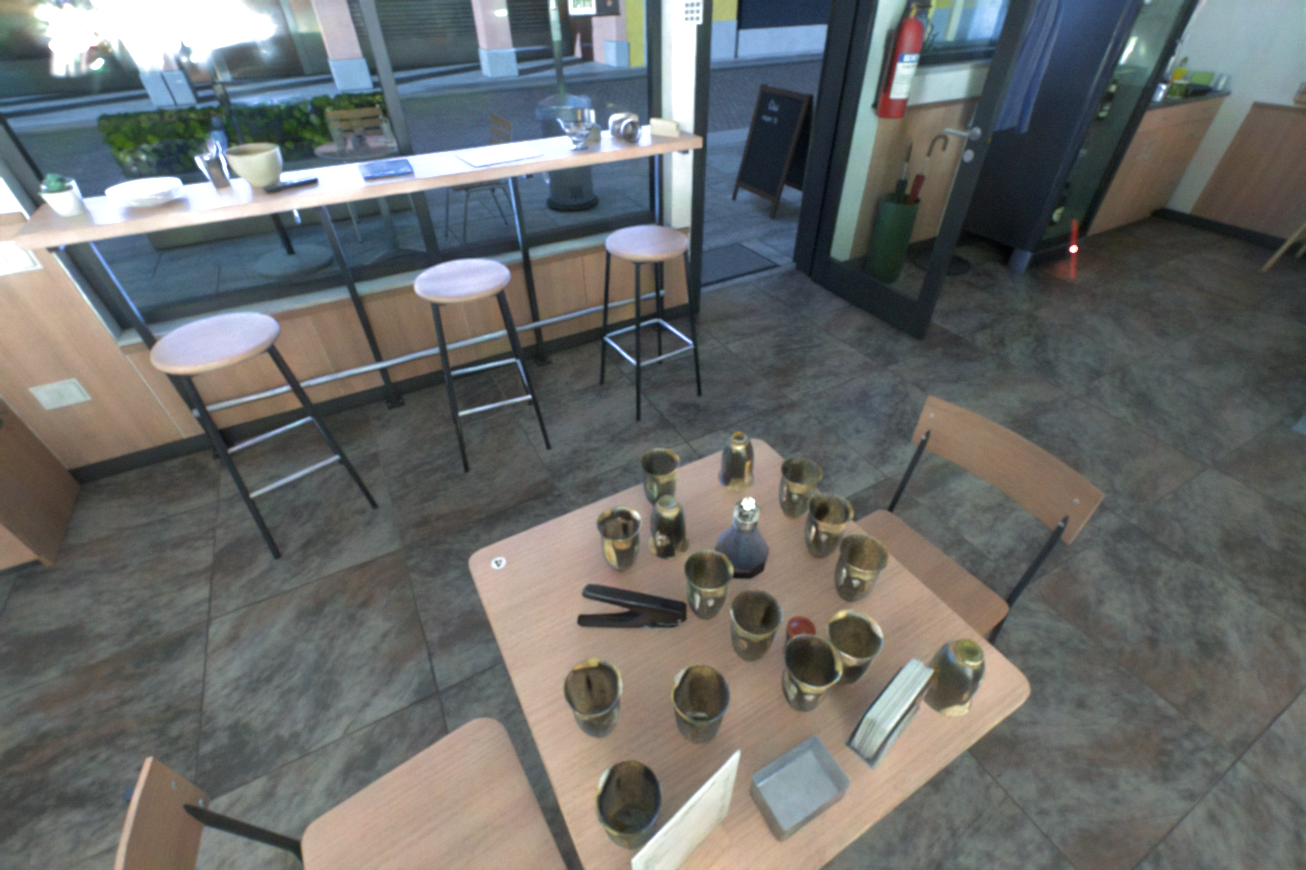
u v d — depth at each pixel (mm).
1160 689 1611
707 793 590
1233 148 4071
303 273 3840
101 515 2170
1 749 1517
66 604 1865
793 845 714
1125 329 3187
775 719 833
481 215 4777
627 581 1023
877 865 1303
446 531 2093
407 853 958
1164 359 2943
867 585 927
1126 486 2234
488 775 1050
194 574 1953
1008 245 4152
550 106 4346
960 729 820
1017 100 3198
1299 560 1951
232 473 1793
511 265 2659
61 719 1577
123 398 2209
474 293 1936
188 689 1639
